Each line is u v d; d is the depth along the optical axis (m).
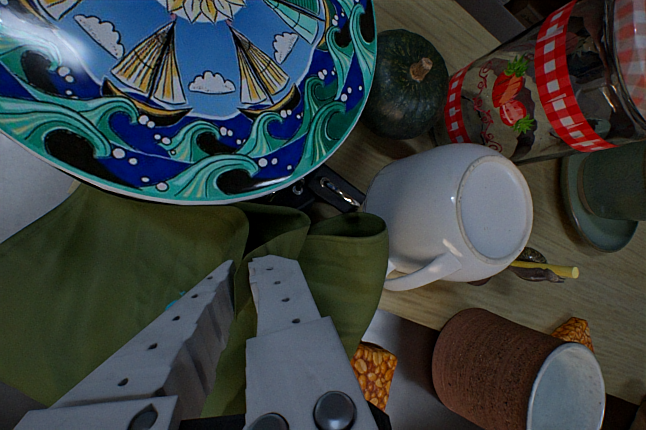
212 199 0.114
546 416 0.229
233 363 0.154
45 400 0.142
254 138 0.118
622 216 0.310
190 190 0.111
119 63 0.100
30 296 0.143
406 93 0.193
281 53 0.121
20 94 0.092
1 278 0.139
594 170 0.315
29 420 0.052
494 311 0.283
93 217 0.163
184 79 0.107
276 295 0.088
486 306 0.279
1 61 0.090
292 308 0.081
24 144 0.093
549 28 0.167
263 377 0.052
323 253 0.182
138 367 0.069
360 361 0.211
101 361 0.146
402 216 0.187
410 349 0.245
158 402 0.053
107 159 0.100
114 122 0.100
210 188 0.113
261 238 0.164
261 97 0.118
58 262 0.150
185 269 0.167
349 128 0.139
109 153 0.100
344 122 0.137
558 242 0.326
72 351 0.144
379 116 0.201
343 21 0.136
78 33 0.096
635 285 0.385
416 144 0.255
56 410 0.054
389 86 0.191
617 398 0.360
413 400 0.244
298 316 0.078
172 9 0.105
